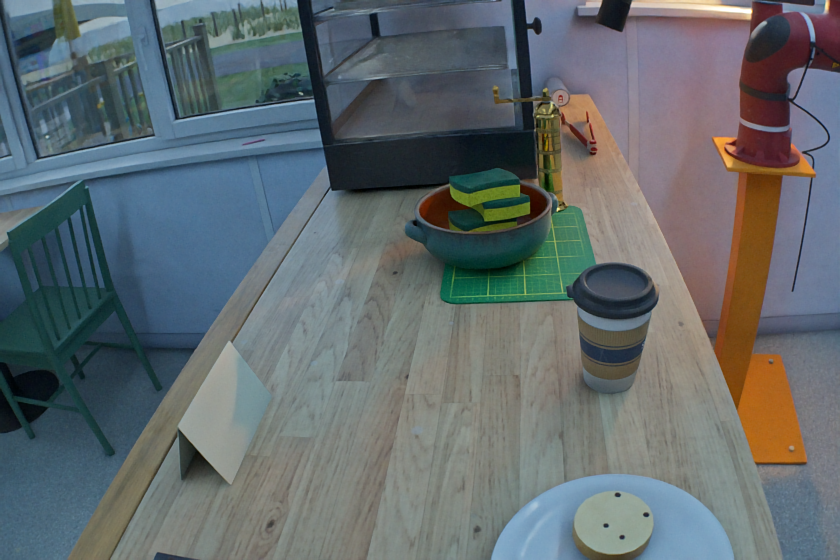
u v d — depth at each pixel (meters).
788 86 1.230
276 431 0.641
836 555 1.175
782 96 1.187
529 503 0.491
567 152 1.271
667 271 0.812
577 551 0.454
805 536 1.260
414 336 0.763
